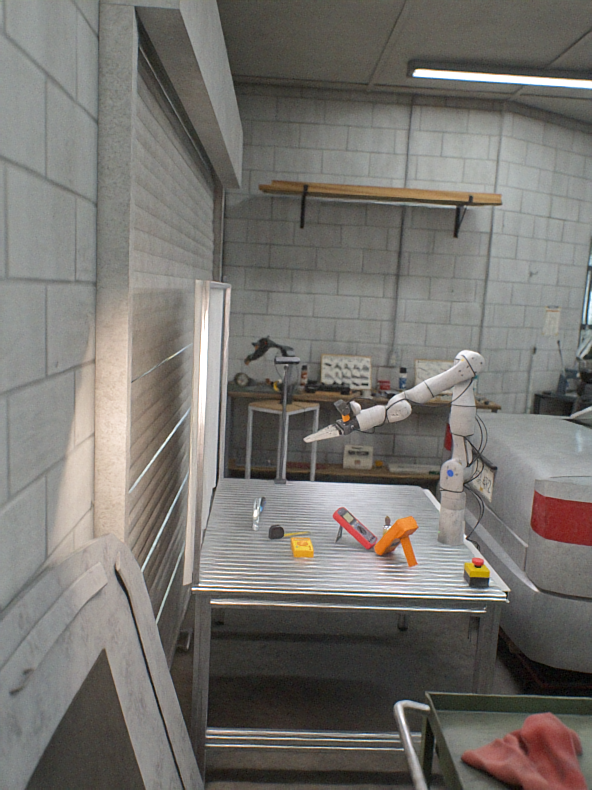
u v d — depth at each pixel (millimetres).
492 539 3106
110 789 1486
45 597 1341
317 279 5787
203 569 2215
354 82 5354
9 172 1152
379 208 5708
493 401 6077
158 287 2464
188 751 2051
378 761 2439
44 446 1407
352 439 6014
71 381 1575
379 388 5798
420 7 3910
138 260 2125
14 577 1273
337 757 2448
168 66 2087
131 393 2036
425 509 2979
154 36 1841
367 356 5836
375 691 2870
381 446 6031
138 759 1707
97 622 1600
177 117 2828
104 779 1464
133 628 1803
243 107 5553
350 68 5029
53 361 1436
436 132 5626
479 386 5950
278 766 2385
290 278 5779
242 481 3254
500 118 5620
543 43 4343
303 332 5854
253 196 5665
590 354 6838
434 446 6043
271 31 4397
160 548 2662
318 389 5328
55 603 1368
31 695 1212
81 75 1530
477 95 5513
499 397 6111
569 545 2532
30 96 1230
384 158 5646
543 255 6115
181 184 3045
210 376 2570
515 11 3892
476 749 1307
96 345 1771
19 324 1234
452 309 5856
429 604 2147
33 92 1243
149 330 2347
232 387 5486
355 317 5846
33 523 1363
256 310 5814
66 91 1436
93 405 1782
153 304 2379
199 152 3798
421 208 5717
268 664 3032
